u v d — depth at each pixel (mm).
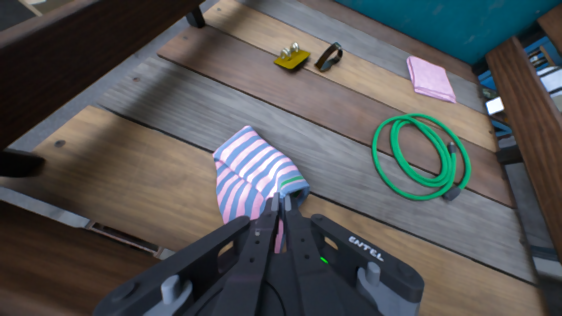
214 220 164
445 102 332
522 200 1328
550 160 226
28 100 126
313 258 53
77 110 890
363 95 293
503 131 1387
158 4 187
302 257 54
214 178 180
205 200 170
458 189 233
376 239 191
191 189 171
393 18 393
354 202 204
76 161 160
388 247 190
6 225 109
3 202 130
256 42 285
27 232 110
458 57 416
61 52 133
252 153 180
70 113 876
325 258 79
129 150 173
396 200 217
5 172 136
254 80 249
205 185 175
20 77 119
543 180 225
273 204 107
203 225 160
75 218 708
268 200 122
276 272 53
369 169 228
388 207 211
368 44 360
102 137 173
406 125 280
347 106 269
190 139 192
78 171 157
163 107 201
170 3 199
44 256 97
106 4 147
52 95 136
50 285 83
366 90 295
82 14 136
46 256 98
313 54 305
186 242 152
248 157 176
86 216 145
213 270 64
